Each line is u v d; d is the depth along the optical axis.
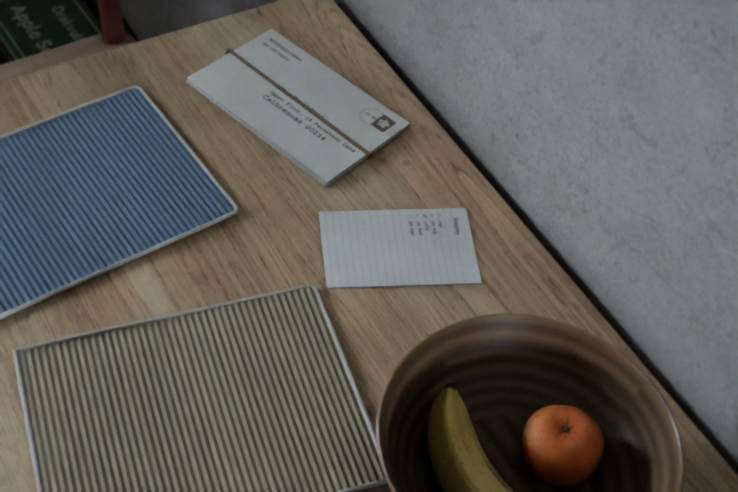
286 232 1.056
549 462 0.870
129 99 1.151
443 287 1.028
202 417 0.918
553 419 0.884
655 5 0.842
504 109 1.074
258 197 1.082
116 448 0.894
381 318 1.000
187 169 1.096
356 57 1.225
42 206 1.051
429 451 0.880
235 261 1.030
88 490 0.867
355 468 0.898
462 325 0.915
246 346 0.967
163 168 1.093
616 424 0.916
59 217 1.044
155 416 0.916
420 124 1.164
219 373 0.947
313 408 0.932
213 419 0.917
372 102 1.172
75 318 0.975
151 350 0.957
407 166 1.124
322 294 1.013
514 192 1.109
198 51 1.212
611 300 1.025
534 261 1.056
